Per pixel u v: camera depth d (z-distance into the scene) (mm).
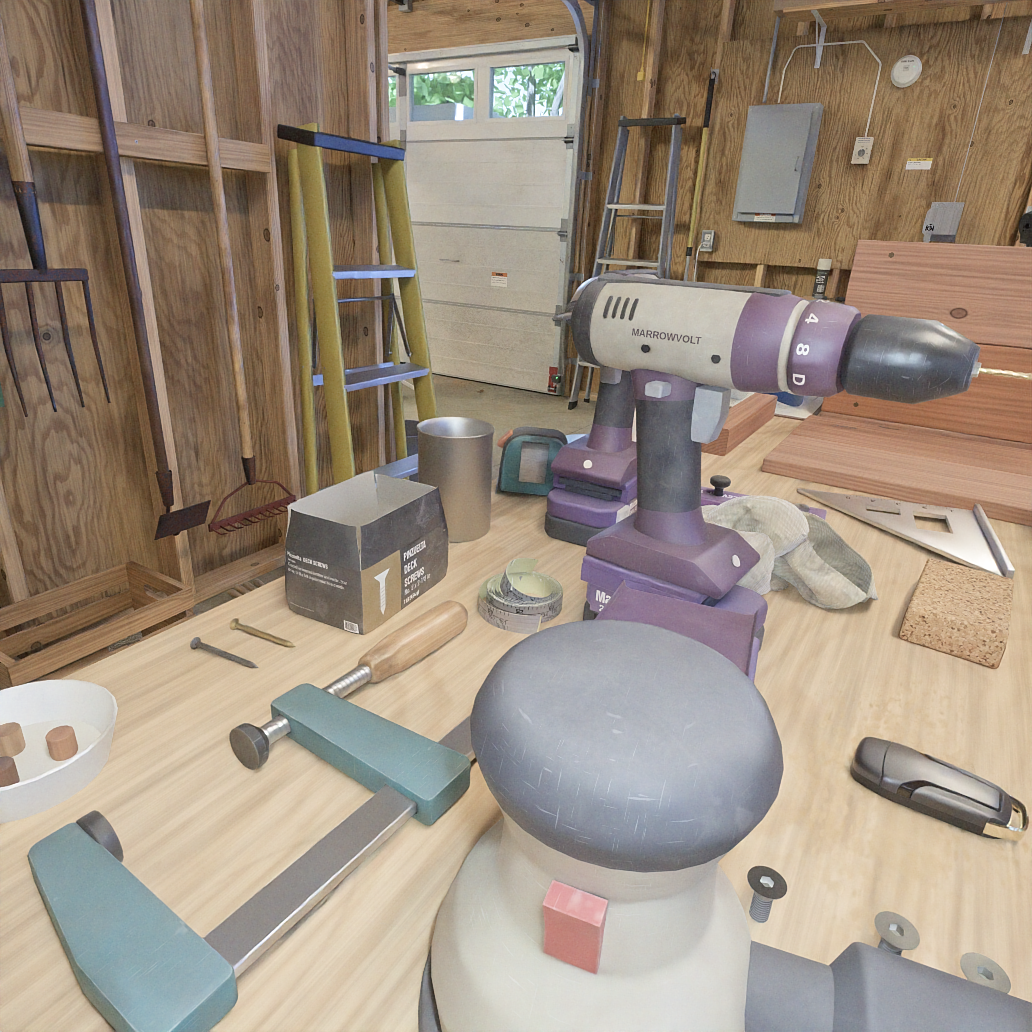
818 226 3727
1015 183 3325
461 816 336
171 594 1681
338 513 535
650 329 413
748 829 175
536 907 203
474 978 212
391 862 310
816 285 3722
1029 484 816
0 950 265
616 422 640
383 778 333
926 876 317
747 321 380
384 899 293
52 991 252
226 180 1866
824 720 418
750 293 390
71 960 247
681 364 412
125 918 258
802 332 366
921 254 998
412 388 4512
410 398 4570
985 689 457
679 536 453
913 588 590
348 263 2299
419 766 338
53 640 1736
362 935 277
